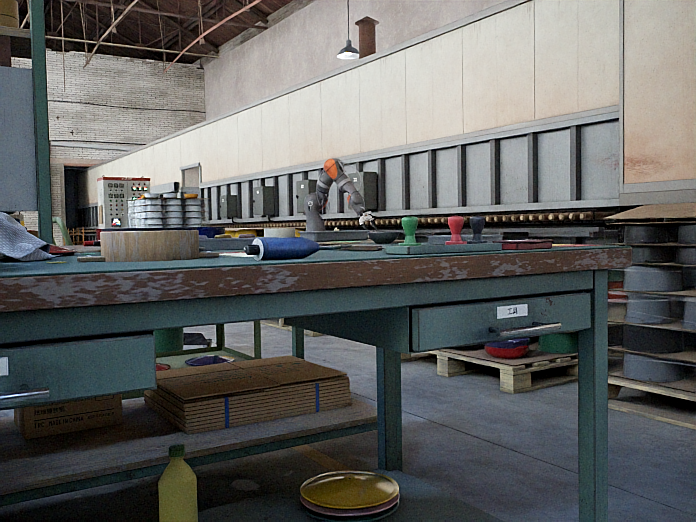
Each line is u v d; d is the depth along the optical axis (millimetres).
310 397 2340
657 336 3268
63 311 814
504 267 1142
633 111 5038
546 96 5834
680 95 4726
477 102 6547
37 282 769
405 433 3019
